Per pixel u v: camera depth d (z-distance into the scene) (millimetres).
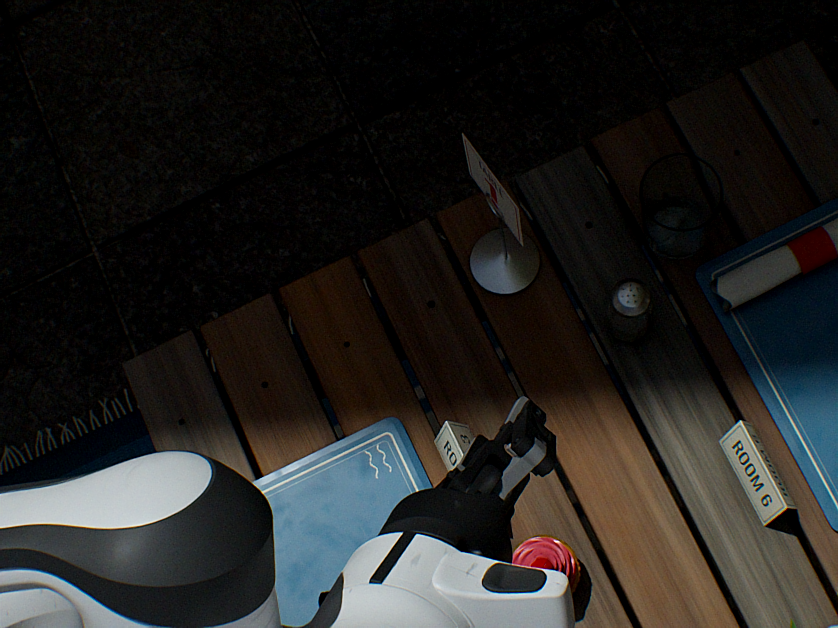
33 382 2238
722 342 1367
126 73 2394
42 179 2351
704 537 1311
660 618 1293
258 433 1392
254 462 1551
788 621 1277
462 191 2255
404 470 1359
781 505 1269
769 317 1364
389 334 1431
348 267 1435
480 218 1435
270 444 1387
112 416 2206
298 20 2387
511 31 2334
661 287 1391
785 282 1373
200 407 1407
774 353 1352
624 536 1320
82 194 2332
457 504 789
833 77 2244
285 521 1356
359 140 2303
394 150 2291
